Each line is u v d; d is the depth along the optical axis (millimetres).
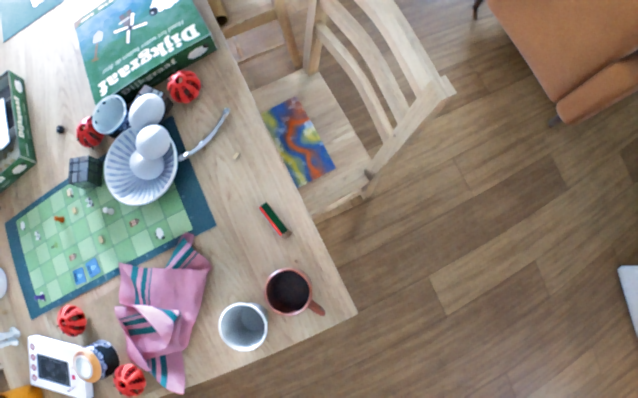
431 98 535
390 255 1416
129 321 634
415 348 1357
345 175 1003
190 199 696
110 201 698
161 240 684
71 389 603
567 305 1364
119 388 571
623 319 1340
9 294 668
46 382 604
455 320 1371
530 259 1402
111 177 666
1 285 650
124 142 681
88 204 698
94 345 609
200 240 686
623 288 1352
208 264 674
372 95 775
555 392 1300
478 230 1426
